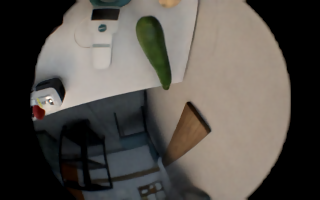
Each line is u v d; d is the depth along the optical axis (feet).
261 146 0.338
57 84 0.426
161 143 3.381
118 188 5.308
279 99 0.225
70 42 0.369
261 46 0.257
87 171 2.219
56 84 0.415
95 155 6.986
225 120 0.648
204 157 0.988
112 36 0.446
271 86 0.270
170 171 3.174
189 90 1.048
